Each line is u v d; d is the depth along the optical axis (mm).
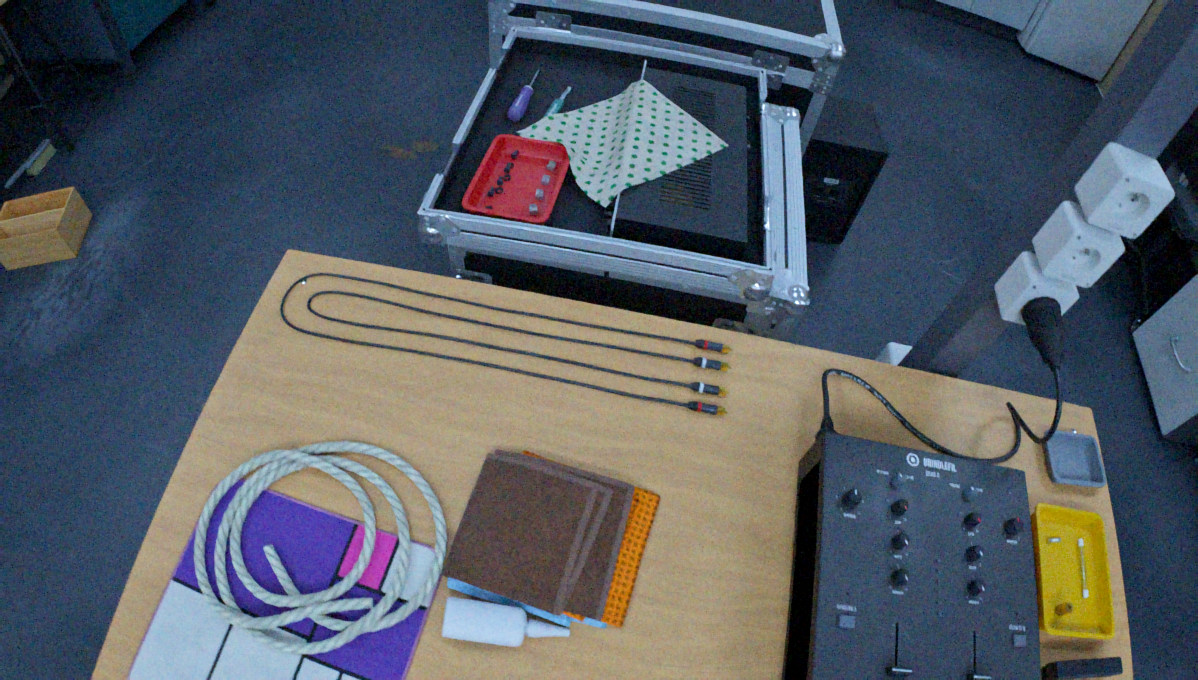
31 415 1435
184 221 1840
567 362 781
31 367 1511
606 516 664
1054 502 730
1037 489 739
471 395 749
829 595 567
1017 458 762
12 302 1620
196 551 602
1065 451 770
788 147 1162
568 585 619
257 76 2272
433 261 1821
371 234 1859
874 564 585
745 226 950
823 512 612
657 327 823
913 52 2805
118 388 1511
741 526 690
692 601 642
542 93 1163
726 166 1024
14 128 2070
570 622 616
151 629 561
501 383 761
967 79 2739
